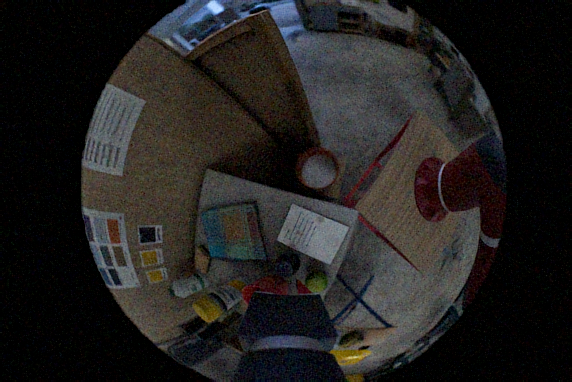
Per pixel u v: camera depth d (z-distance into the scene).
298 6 0.933
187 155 0.372
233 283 0.305
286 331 0.075
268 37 0.171
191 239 0.440
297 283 0.205
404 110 1.042
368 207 0.338
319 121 1.296
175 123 0.287
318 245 0.311
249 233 0.355
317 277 0.265
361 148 1.158
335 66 1.324
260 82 0.389
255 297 0.132
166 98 0.217
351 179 1.157
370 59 1.194
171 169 0.322
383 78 1.130
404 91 1.041
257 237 0.345
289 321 0.092
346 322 0.930
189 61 0.210
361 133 1.169
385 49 1.122
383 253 0.986
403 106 1.046
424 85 0.928
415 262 0.264
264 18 0.113
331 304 1.032
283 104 0.518
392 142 0.595
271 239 0.351
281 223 0.348
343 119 1.231
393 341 0.552
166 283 0.276
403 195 0.310
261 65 0.299
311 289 0.255
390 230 0.311
